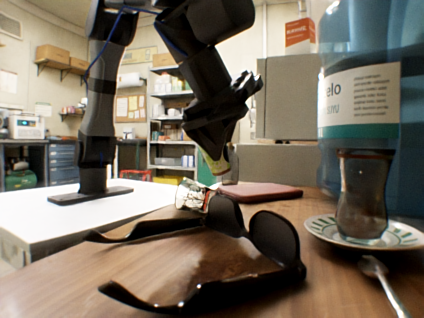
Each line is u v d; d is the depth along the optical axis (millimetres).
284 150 738
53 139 3568
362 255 201
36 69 3665
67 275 181
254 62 3512
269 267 206
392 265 199
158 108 3705
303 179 722
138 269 199
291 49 816
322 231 261
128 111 4302
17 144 2881
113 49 511
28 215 420
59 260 204
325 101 417
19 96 3440
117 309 146
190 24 284
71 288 164
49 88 3917
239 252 235
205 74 326
